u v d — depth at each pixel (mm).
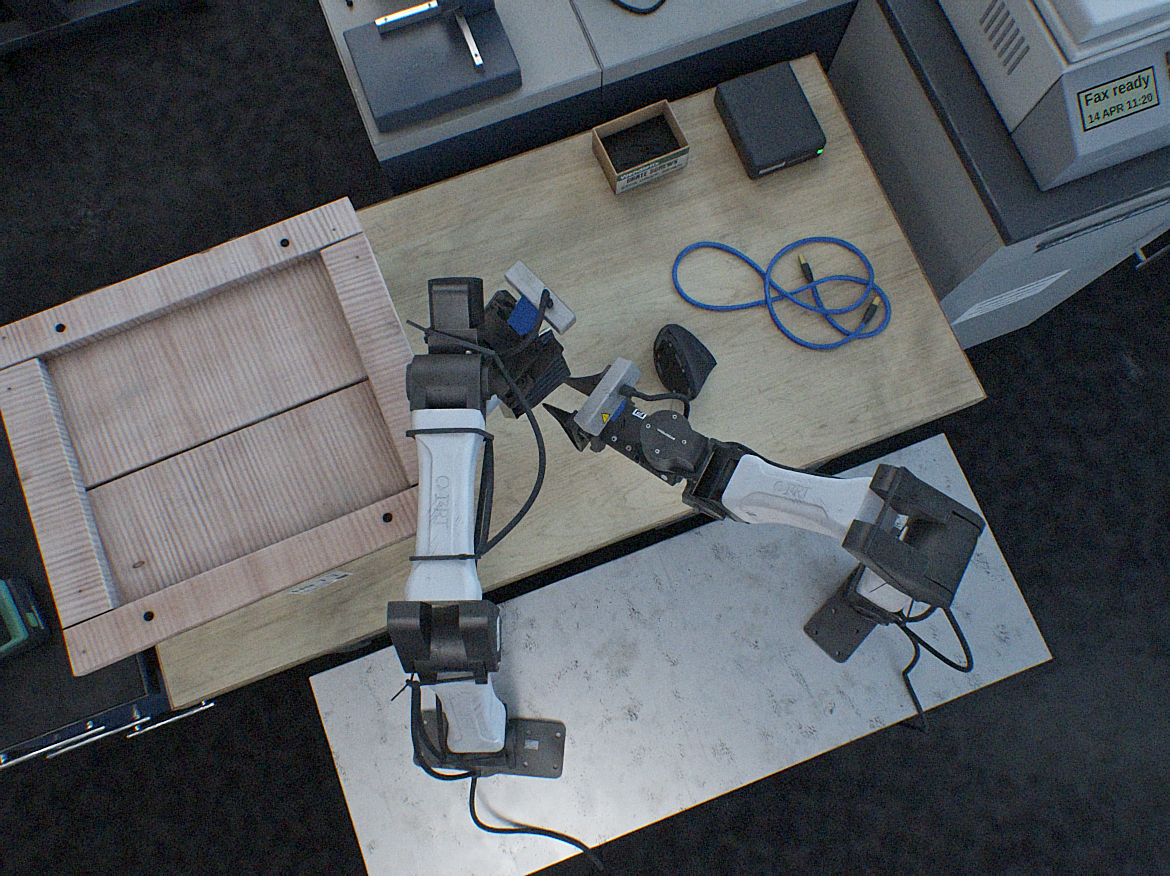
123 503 929
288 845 1874
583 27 1280
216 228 2190
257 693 1943
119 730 1354
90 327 952
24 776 1904
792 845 1874
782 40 1362
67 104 2267
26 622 1109
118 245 2180
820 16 1338
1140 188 1187
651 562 1195
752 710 1152
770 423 1207
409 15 1204
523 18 1280
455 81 1200
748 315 1242
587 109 1342
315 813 1888
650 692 1157
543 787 1131
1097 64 1072
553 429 1205
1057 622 1978
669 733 1146
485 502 806
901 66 1284
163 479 934
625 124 1270
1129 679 1951
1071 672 1954
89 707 1123
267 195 2210
